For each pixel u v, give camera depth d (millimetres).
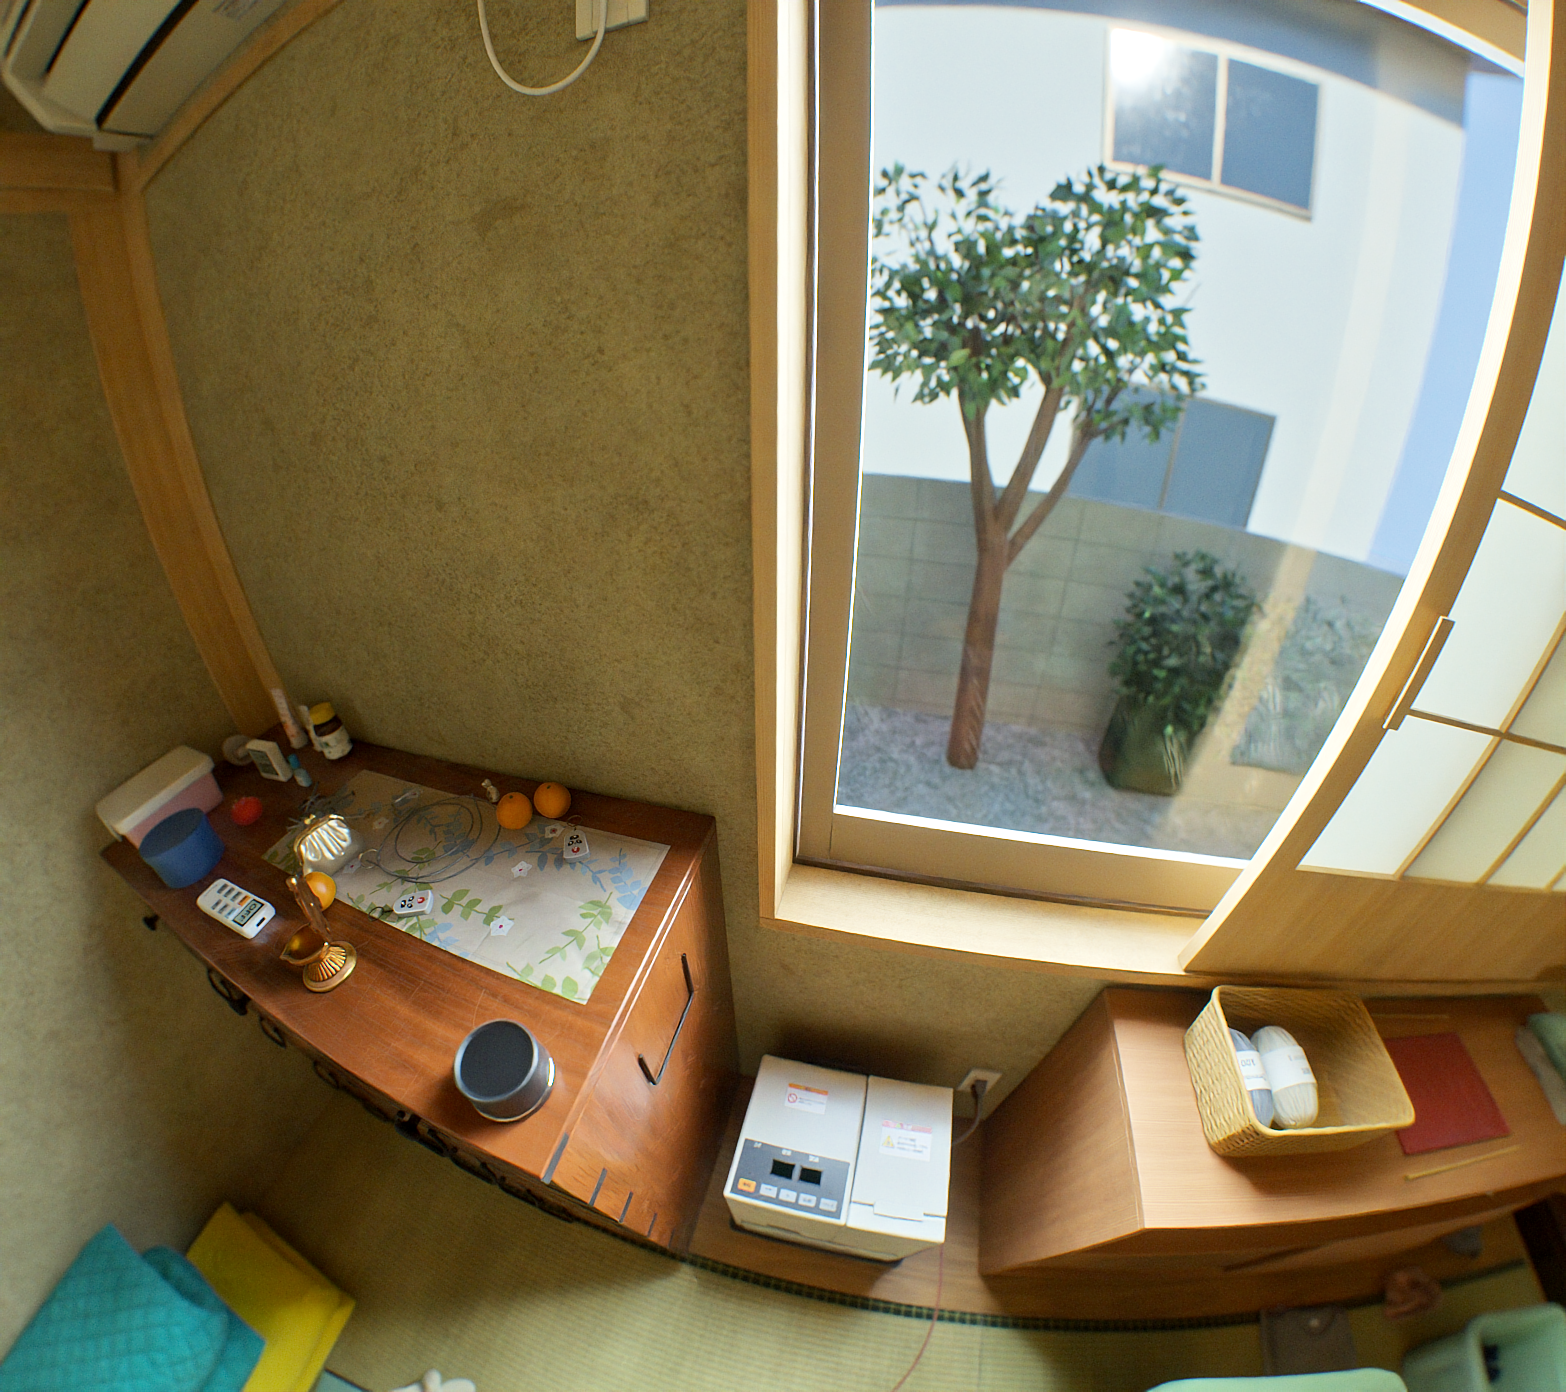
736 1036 1067
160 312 440
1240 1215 393
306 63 246
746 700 591
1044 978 735
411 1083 375
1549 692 262
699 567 516
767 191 280
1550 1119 292
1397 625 313
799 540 524
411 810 689
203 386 511
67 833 499
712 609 539
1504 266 133
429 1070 389
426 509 552
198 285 416
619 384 429
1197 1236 519
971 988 790
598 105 282
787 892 766
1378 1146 395
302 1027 400
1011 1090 978
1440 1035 481
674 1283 813
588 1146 405
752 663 563
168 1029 654
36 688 440
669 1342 712
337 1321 603
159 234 369
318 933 454
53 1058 425
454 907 550
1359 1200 351
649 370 416
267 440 545
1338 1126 436
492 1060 364
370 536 596
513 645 635
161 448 564
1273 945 537
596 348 413
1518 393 167
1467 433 212
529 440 478
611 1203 463
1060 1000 758
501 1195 932
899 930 703
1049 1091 793
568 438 469
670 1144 664
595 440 465
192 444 572
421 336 431
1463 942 434
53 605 450
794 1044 1054
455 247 372
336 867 572
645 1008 520
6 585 372
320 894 509
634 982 487
